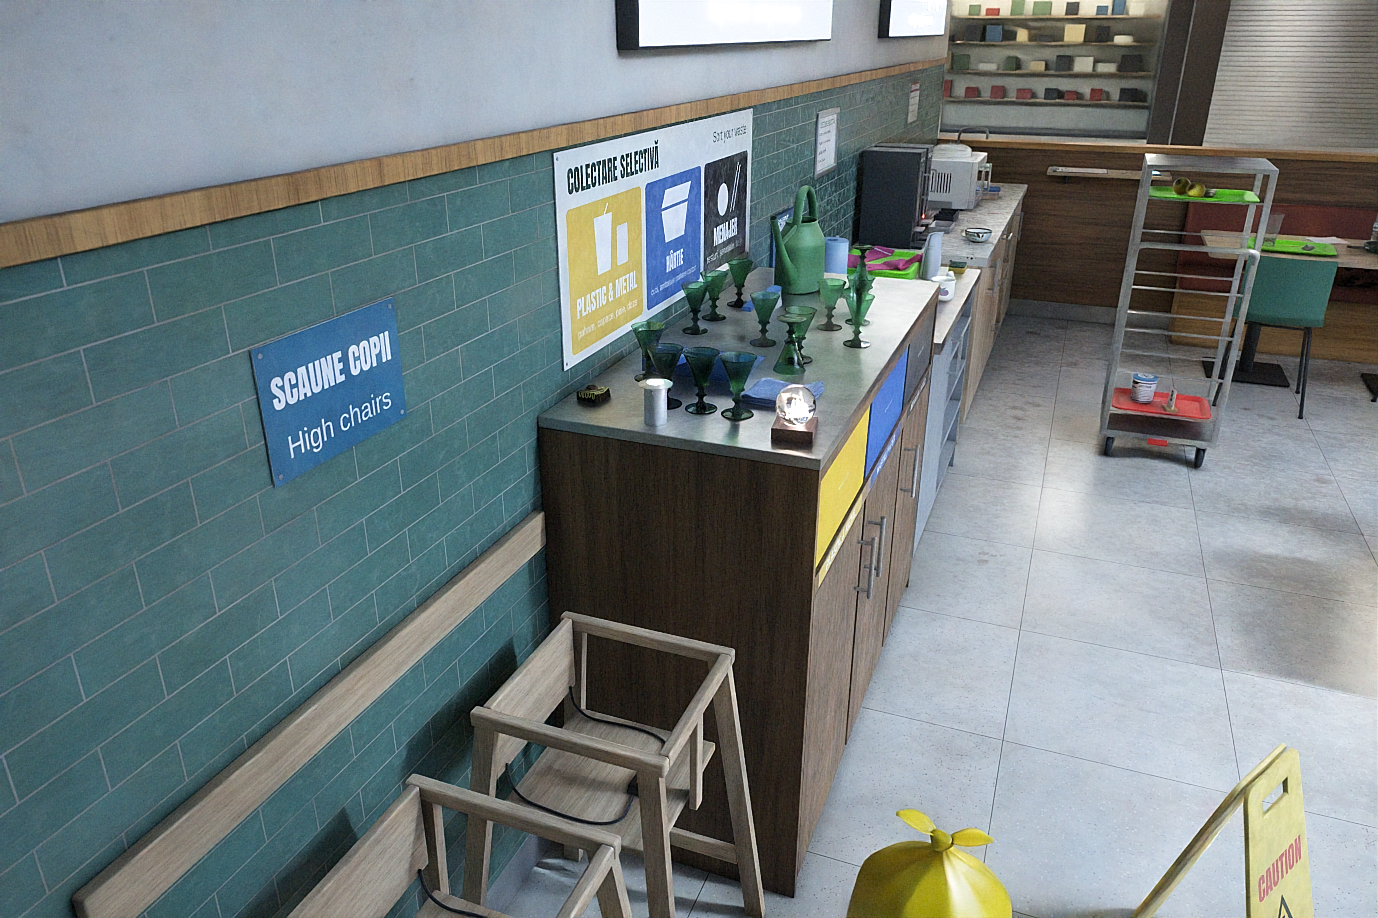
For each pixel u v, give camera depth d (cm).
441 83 161.1
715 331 262.6
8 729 106.6
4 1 96.0
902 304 288.4
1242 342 612.8
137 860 122.4
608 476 204.5
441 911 161.8
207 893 137.7
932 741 278.7
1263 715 289.3
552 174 197.3
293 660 147.2
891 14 452.3
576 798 185.5
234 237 125.4
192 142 118.3
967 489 430.6
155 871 125.4
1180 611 340.8
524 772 224.7
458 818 199.8
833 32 382.8
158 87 113.0
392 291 156.1
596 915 224.0
